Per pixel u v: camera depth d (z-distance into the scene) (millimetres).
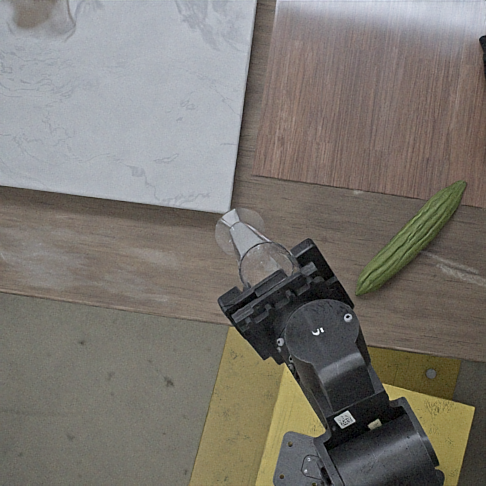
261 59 1527
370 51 1525
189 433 2225
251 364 2225
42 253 1504
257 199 1510
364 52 1525
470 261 1501
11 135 1476
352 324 889
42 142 1475
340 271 1501
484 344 1492
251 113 1520
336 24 1528
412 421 913
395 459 889
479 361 1491
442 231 1505
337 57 1524
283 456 1442
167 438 2225
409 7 1530
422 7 1530
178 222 1507
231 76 1482
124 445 2224
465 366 2235
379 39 1526
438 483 900
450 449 1452
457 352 1491
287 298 989
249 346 2228
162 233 1506
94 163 1473
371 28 1528
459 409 1457
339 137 1514
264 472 1450
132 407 2230
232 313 998
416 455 889
